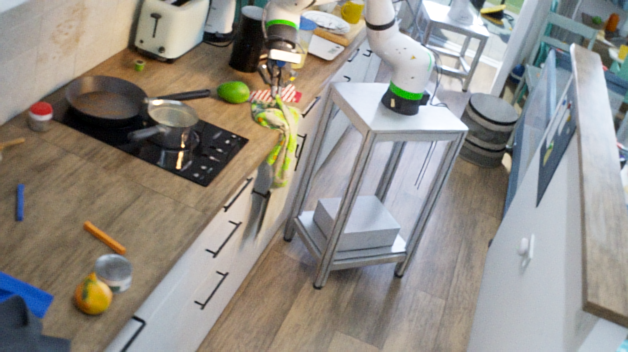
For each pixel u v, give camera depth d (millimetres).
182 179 1796
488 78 5653
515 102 5397
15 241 1431
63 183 1641
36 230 1480
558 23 4668
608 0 5346
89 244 1499
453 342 2945
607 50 4829
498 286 2833
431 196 2975
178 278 1735
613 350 1450
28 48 1734
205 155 1904
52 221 1521
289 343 2688
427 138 2746
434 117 2820
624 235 1676
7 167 1623
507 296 2557
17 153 1680
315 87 2451
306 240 3032
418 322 2994
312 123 2871
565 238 2032
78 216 1562
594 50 4859
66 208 1571
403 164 4084
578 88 2492
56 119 1843
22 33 1677
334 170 3819
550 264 2090
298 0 2133
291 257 3121
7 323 1234
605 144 2127
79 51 2011
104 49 2161
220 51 2483
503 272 2853
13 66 1698
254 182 2258
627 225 1725
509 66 4969
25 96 1814
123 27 2226
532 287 2206
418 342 2889
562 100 3007
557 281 1921
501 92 5482
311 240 3027
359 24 3086
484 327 2753
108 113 1932
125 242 1540
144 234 1581
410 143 4322
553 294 1905
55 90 1964
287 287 2951
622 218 1748
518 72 5702
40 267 1395
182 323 2044
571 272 1811
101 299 1325
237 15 2638
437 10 5148
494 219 3867
